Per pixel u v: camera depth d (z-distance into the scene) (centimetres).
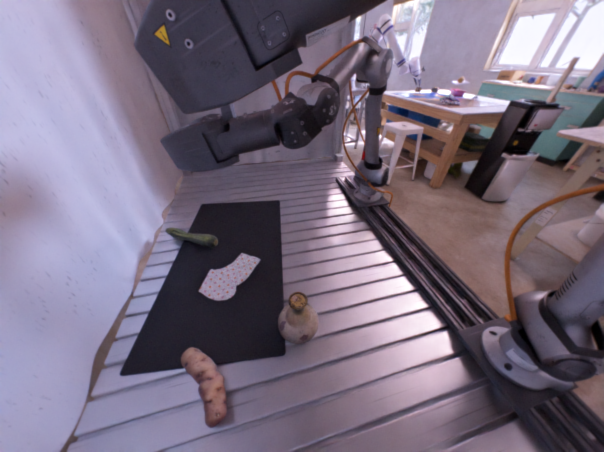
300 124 37.6
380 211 79.4
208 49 17.2
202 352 42.6
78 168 44.1
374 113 59.7
